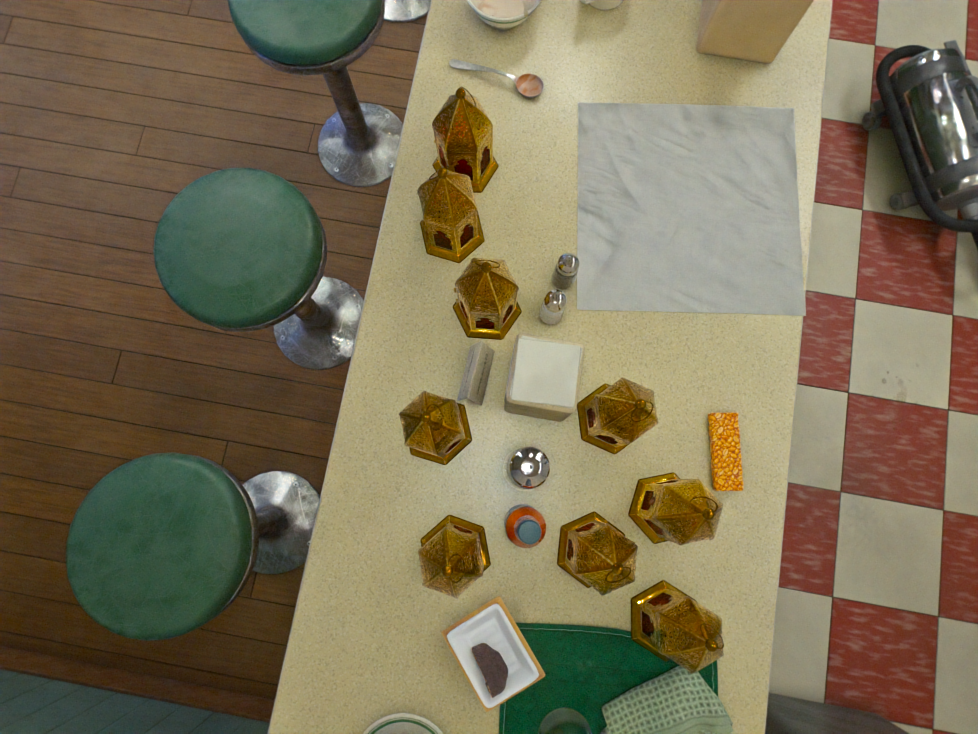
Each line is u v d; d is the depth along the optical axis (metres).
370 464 0.945
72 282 1.960
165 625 1.139
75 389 1.899
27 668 1.651
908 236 1.977
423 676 0.891
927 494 1.834
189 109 2.066
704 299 0.988
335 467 0.944
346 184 2.015
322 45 1.354
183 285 1.252
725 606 0.906
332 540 0.925
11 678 1.601
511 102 1.052
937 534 1.813
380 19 1.421
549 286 0.994
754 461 0.944
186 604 1.143
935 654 1.755
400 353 0.976
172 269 1.259
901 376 1.897
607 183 1.024
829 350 1.912
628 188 1.022
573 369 0.828
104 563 1.152
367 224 1.991
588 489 0.937
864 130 2.043
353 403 0.962
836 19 2.117
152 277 1.962
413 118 1.048
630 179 1.025
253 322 1.262
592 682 0.884
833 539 1.812
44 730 1.377
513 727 0.875
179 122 2.058
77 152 2.040
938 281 1.950
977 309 1.934
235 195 1.281
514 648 0.864
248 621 1.778
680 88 1.056
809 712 1.611
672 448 0.948
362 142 1.960
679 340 0.978
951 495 1.833
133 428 1.877
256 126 2.054
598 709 0.878
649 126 1.042
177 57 2.101
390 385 0.967
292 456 1.861
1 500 1.841
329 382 1.900
